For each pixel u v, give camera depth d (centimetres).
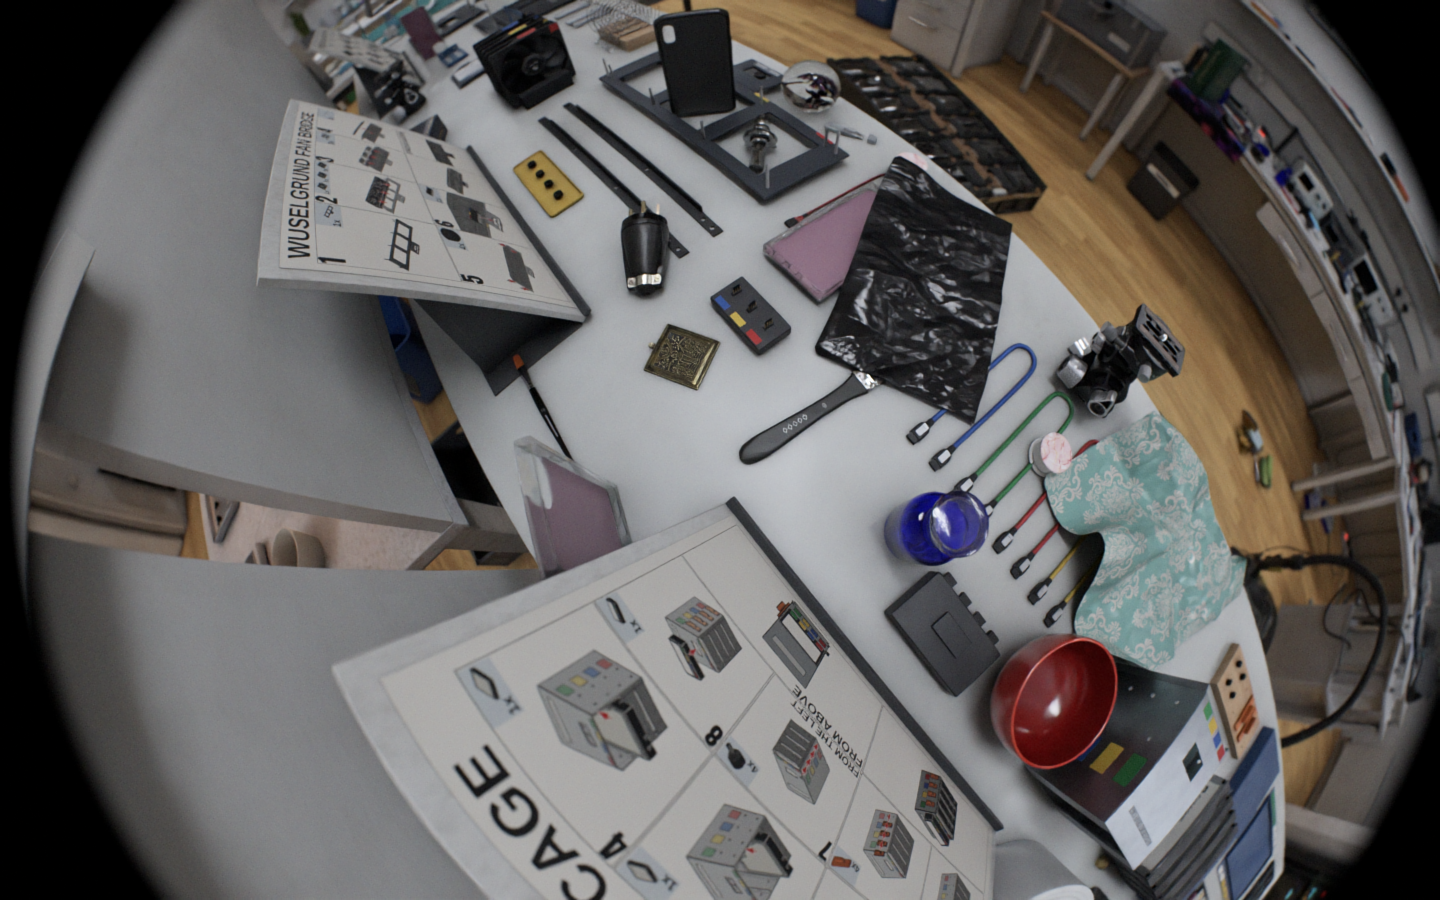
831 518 39.8
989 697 35.8
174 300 10.5
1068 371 38.1
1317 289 63.3
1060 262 137.9
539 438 42.4
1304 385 117.7
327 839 7.8
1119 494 37.6
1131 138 147.7
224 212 16.1
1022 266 44.3
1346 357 59.3
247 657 9.9
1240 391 124.6
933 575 36.3
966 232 44.7
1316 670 61.6
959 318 42.8
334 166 24.8
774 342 42.1
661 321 44.2
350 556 35.8
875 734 30.9
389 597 22.2
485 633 16.5
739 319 42.0
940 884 21.8
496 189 48.1
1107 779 23.2
